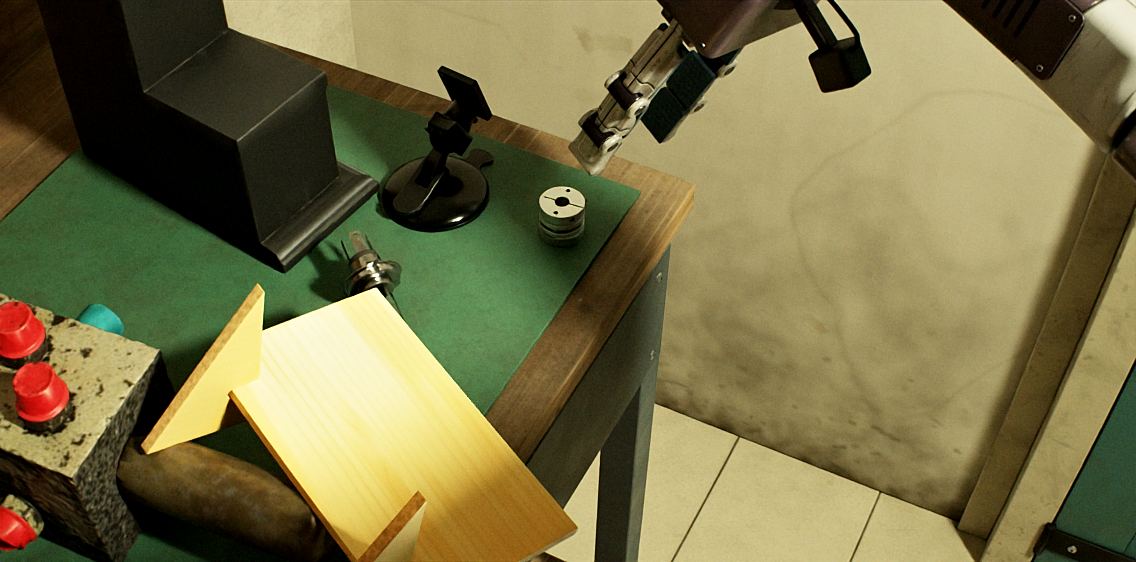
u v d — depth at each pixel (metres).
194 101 0.863
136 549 0.754
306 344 0.763
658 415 1.893
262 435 0.712
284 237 0.910
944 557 1.724
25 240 0.934
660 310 1.027
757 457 1.842
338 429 0.728
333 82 1.068
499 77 1.616
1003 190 1.365
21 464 0.687
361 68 1.723
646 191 0.980
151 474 0.711
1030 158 1.320
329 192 0.940
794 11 0.735
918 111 1.353
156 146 0.910
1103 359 1.366
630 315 0.950
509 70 1.599
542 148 1.012
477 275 0.914
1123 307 1.306
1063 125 1.272
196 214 0.938
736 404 1.823
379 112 1.035
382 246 0.932
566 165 0.993
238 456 0.804
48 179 0.981
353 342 0.775
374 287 0.868
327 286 0.905
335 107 1.039
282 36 1.536
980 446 1.645
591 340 0.880
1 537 0.704
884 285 1.542
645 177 0.991
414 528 0.634
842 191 1.478
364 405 0.745
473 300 0.898
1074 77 0.566
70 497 0.691
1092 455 1.472
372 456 0.722
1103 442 1.449
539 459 0.868
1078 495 1.527
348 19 1.661
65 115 1.042
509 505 0.728
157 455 0.715
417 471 0.725
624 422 1.172
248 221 0.895
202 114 0.854
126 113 0.908
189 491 0.705
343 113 1.034
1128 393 1.382
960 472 1.696
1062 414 1.450
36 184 0.983
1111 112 0.552
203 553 0.754
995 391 1.567
